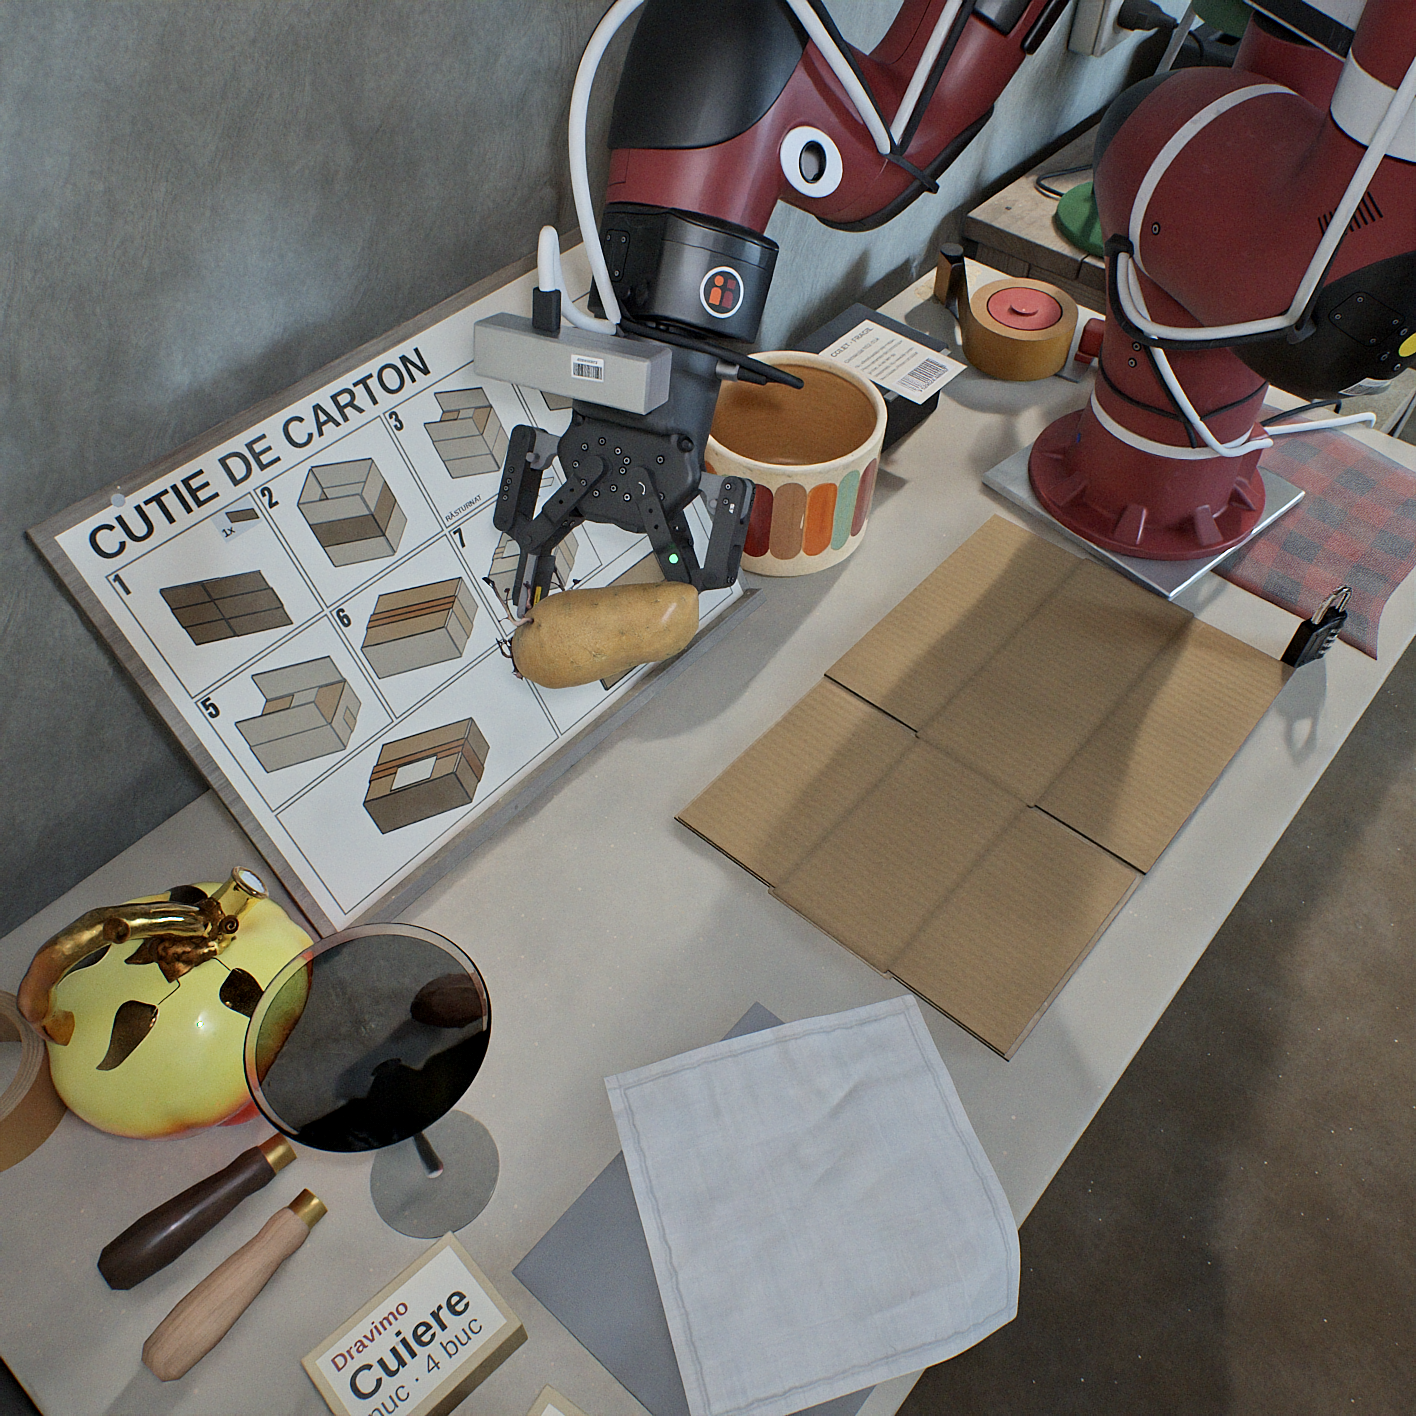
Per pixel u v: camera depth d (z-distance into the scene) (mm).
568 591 639
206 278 734
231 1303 653
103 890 842
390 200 808
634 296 597
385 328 861
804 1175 717
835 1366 653
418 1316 639
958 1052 773
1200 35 1568
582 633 618
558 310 549
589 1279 680
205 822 878
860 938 816
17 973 801
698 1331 663
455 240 869
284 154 732
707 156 583
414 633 817
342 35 721
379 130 774
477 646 849
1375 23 609
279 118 717
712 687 966
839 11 1071
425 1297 645
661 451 637
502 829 877
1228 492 1064
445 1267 655
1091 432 1054
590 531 902
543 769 883
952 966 803
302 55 708
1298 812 1846
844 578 1046
